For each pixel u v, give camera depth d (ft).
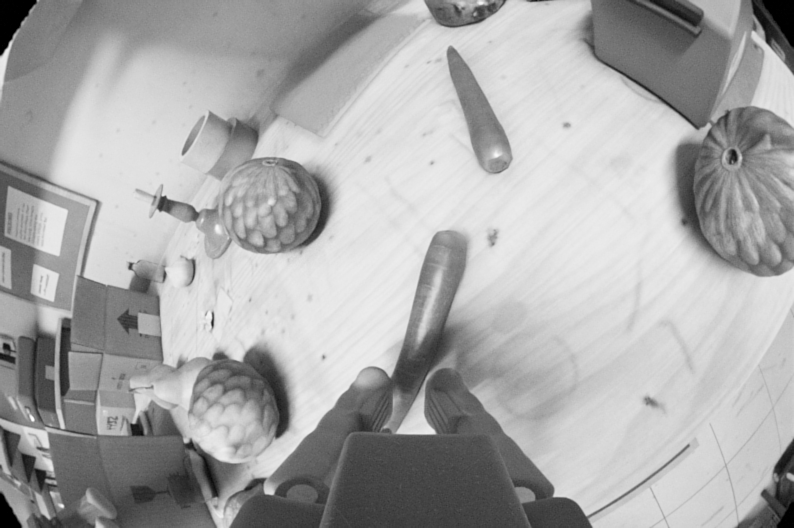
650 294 0.472
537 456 0.514
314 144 1.094
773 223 0.185
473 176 0.730
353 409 0.420
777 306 0.266
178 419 1.298
